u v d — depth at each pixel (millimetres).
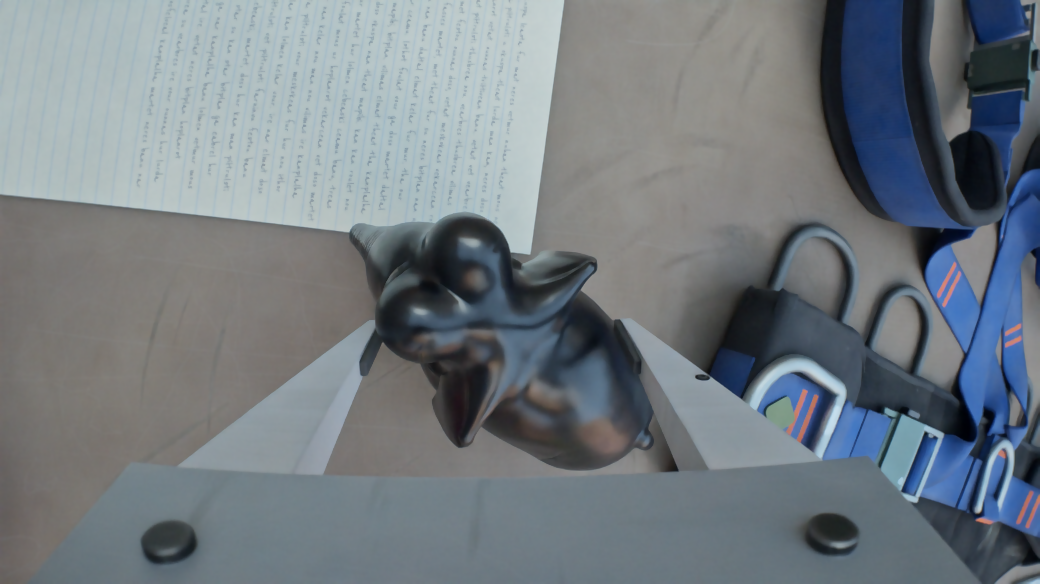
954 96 403
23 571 235
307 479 73
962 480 427
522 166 295
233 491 70
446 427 195
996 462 443
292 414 130
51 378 235
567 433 196
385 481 74
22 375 230
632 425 213
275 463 110
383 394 287
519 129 293
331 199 268
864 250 380
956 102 405
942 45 395
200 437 261
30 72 216
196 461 108
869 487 70
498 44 285
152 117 238
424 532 65
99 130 231
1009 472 447
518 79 290
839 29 335
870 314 388
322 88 261
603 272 317
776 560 59
